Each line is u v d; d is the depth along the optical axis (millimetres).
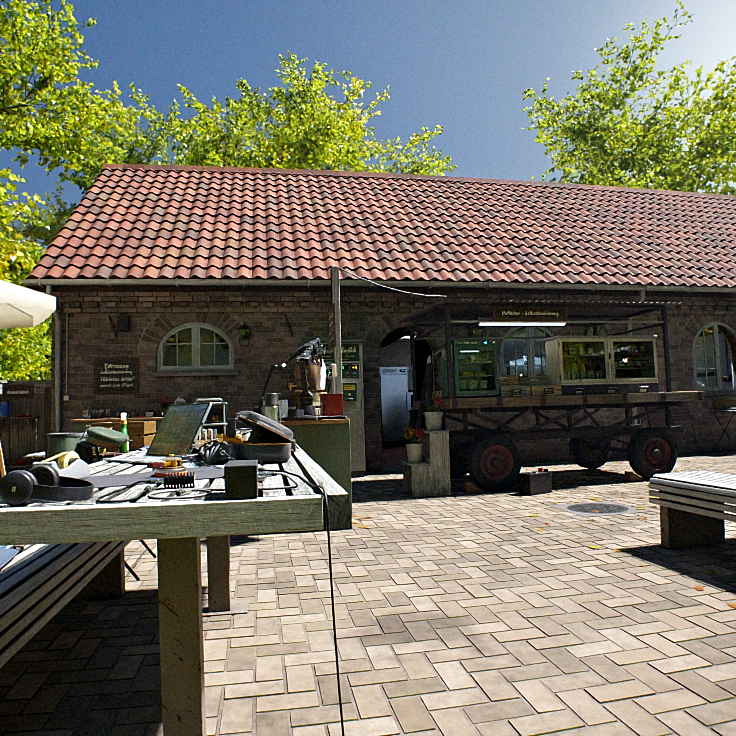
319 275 8024
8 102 20627
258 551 3740
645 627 2225
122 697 1784
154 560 3539
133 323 7960
